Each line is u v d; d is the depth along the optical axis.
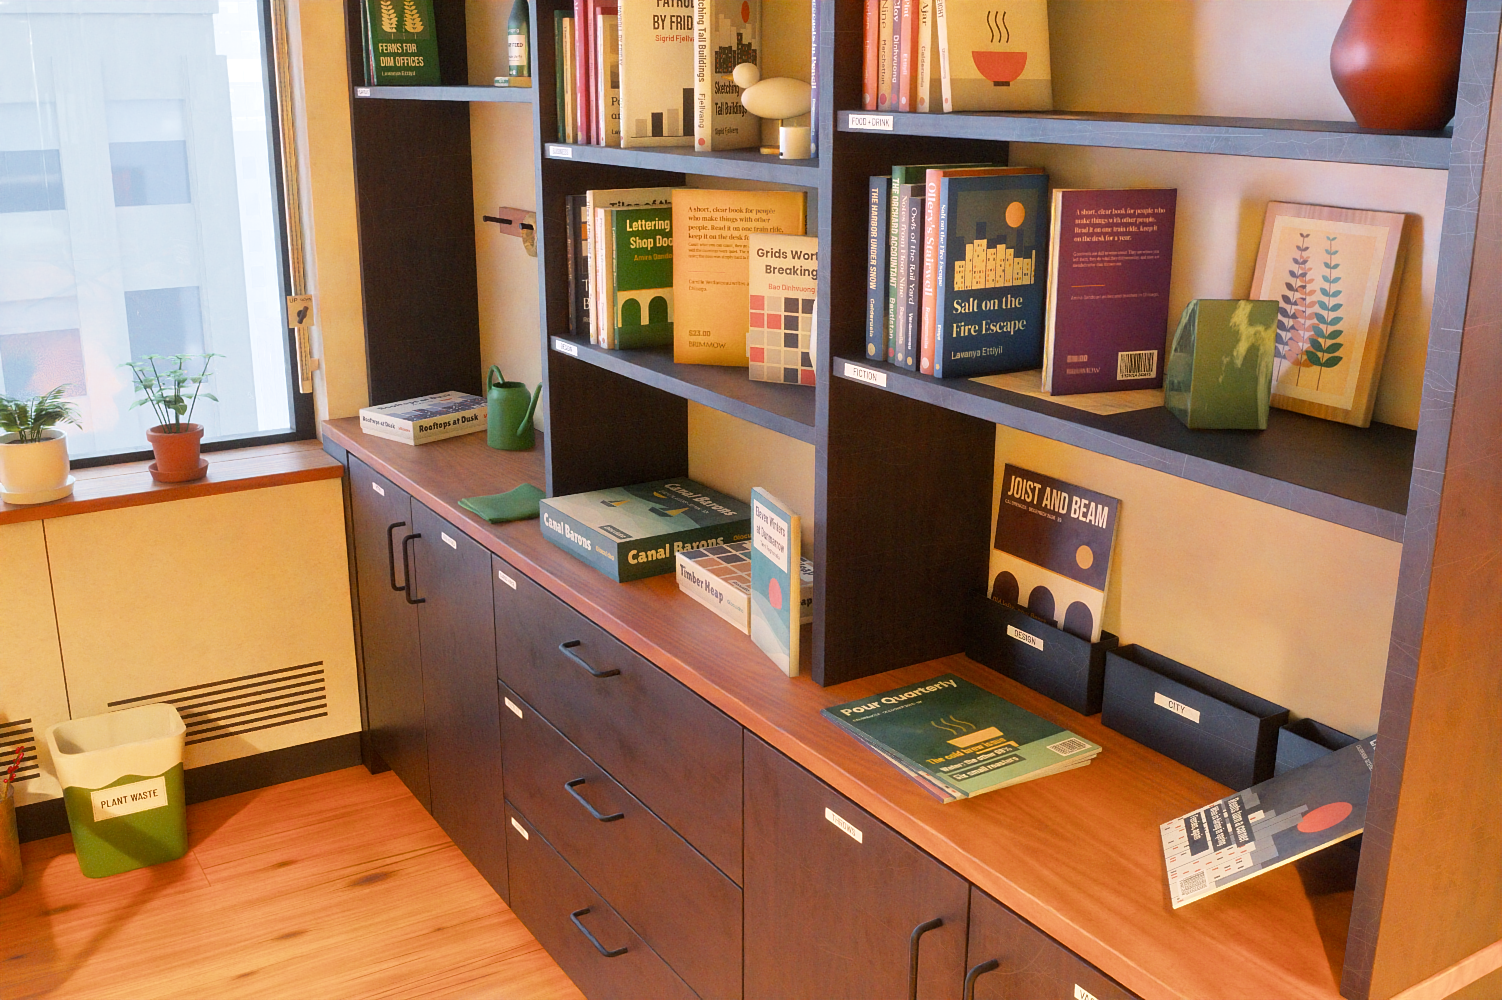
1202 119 1.481
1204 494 1.726
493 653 2.713
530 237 3.162
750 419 2.046
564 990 2.737
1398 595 1.196
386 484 3.128
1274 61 1.551
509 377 3.507
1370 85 1.248
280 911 2.989
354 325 3.495
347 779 3.559
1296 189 1.553
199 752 3.388
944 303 1.691
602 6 2.353
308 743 3.548
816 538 1.937
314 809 3.411
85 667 3.205
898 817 1.654
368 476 3.233
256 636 3.395
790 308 2.146
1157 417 1.523
